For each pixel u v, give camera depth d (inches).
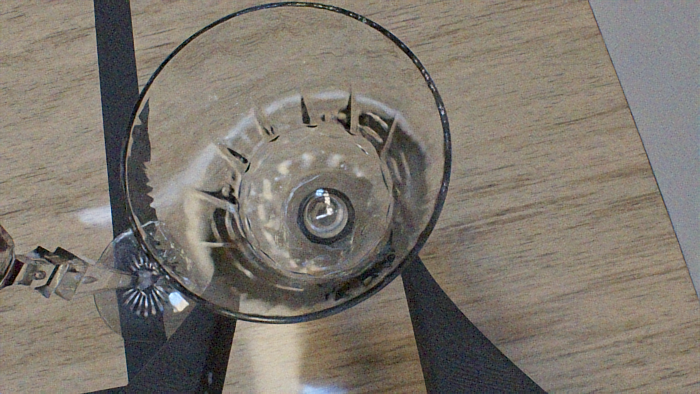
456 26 11.82
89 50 12.55
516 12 11.77
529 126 11.11
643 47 9.99
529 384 4.25
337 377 10.26
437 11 11.95
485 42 11.66
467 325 4.96
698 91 8.69
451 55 11.66
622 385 9.75
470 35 11.74
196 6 12.56
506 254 10.53
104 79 12.30
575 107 11.12
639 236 10.37
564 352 9.99
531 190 10.79
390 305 10.50
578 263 10.36
